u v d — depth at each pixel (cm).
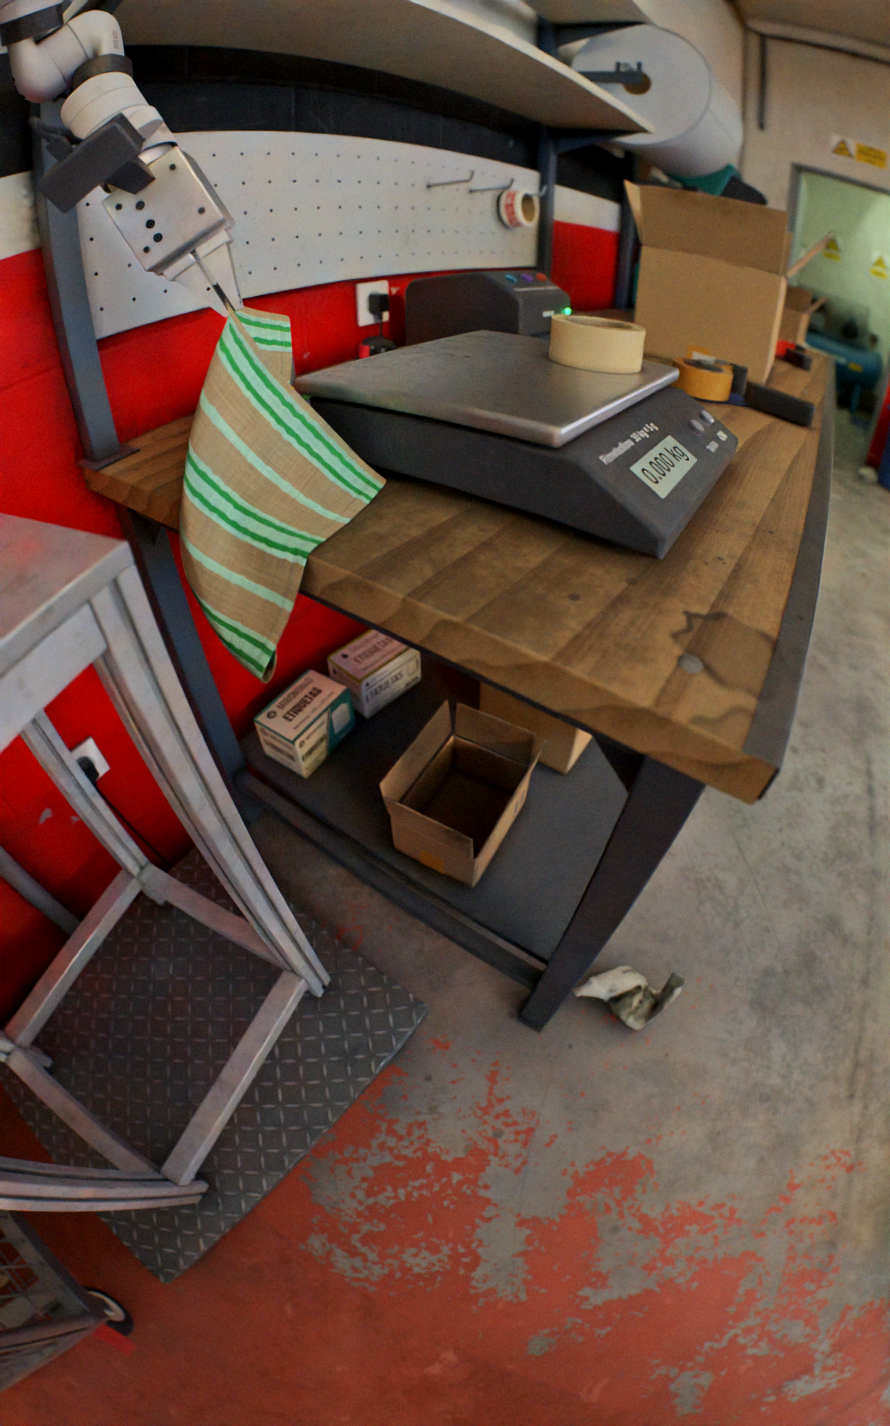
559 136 100.3
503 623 37.2
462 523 47.2
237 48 43.5
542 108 81.2
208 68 43.2
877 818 118.6
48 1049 70.2
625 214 153.3
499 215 106.0
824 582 200.1
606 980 88.7
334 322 89.8
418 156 79.5
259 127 55.9
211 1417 24.8
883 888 103.8
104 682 35.2
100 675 34.8
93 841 90.5
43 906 77.0
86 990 80.5
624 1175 67.4
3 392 50.1
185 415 75.3
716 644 35.9
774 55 172.4
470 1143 73.8
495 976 97.8
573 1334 44.3
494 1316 48.4
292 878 112.6
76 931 76.6
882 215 327.5
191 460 43.6
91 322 52.2
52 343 52.5
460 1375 38.8
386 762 111.2
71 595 27.4
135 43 30.6
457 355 56.7
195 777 43.7
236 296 39.2
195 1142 54.6
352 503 49.1
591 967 98.4
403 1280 53.9
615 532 41.6
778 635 36.8
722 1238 54.7
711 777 31.6
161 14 25.6
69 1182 30.6
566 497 42.4
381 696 119.4
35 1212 50.3
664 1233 57.7
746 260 83.3
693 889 109.7
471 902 89.5
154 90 40.4
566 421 39.7
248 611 46.8
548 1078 82.5
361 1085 74.1
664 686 33.0
